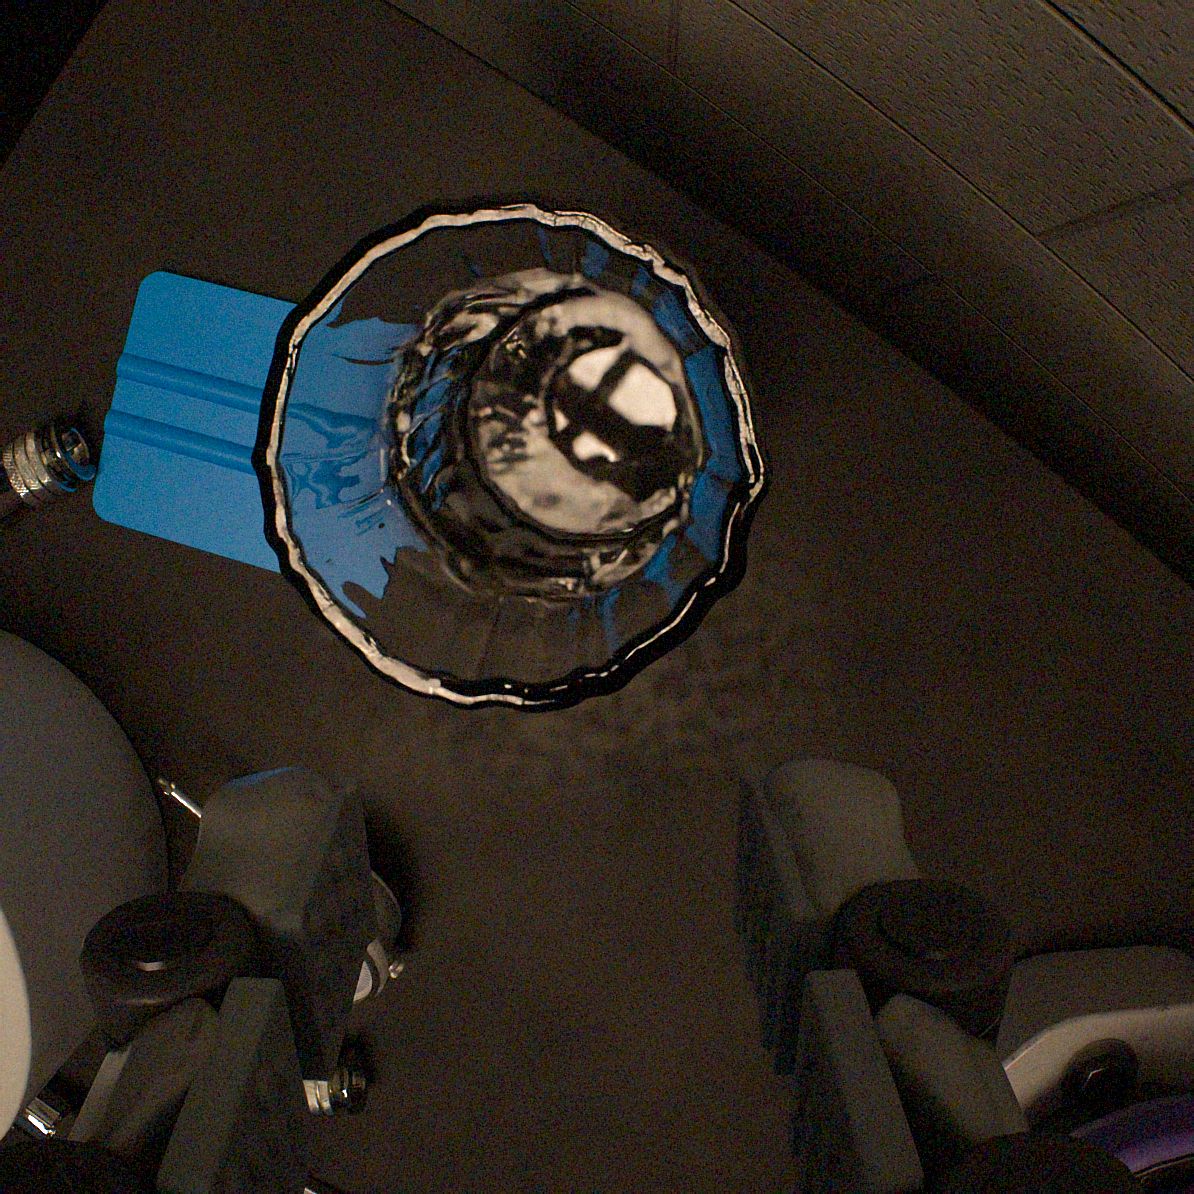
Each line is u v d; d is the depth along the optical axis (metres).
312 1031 0.089
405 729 0.375
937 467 0.351
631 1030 0.389
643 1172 0.399
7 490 0.346
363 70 0.340
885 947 0.079
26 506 0.351
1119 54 0.297
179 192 0.349
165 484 0.360
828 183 0.683
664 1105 0.393
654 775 0.372
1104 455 0.801
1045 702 0.361
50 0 1.012
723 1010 0.385
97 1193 0.058
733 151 0.779
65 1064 0.407
